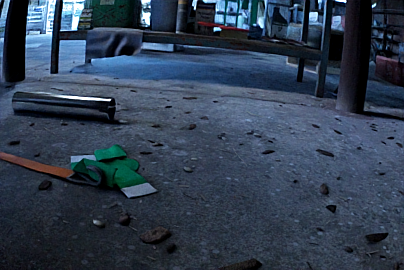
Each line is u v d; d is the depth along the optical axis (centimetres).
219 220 55.5
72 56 276.5
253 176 73.7
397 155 95.5
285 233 52.8
